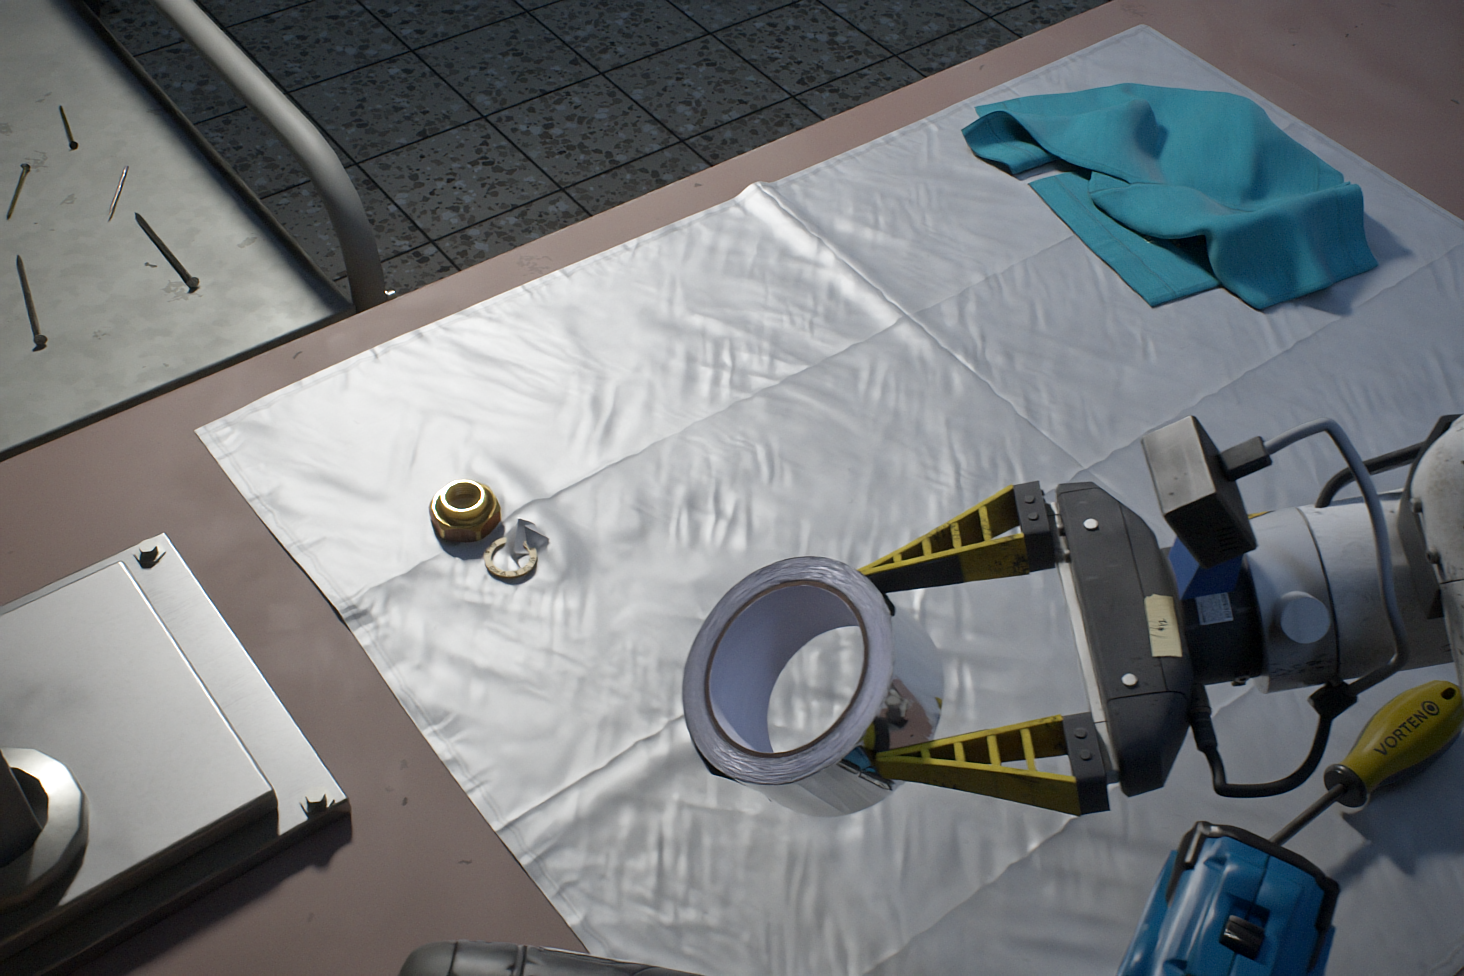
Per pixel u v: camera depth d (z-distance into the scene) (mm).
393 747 848
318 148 1092
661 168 2746
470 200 2656
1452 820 854
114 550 928
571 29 3025
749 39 3036
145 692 827
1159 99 1287
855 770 667
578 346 1065
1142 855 828
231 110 2788
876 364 1072
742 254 1142
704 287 1115
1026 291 1131
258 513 951
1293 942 534
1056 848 828
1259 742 880
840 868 814
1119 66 1336
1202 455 602
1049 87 1308
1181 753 872
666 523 965
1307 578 640
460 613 910
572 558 938
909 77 2980
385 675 878
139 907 764
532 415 1019
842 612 726
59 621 854
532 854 808
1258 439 613
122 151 1231
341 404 1015
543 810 827
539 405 1025
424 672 881
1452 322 1136
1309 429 602
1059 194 1203
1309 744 881
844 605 710
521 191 2680
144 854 765
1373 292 1152
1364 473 600
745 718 726
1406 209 1223
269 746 828
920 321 1098
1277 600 640
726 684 719
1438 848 842
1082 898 809
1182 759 870
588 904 792
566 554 938
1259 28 1393
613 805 830
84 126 1250
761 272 1130
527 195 2674
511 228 2612
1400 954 798
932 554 720
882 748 668
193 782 793
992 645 915
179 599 889
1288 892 539
